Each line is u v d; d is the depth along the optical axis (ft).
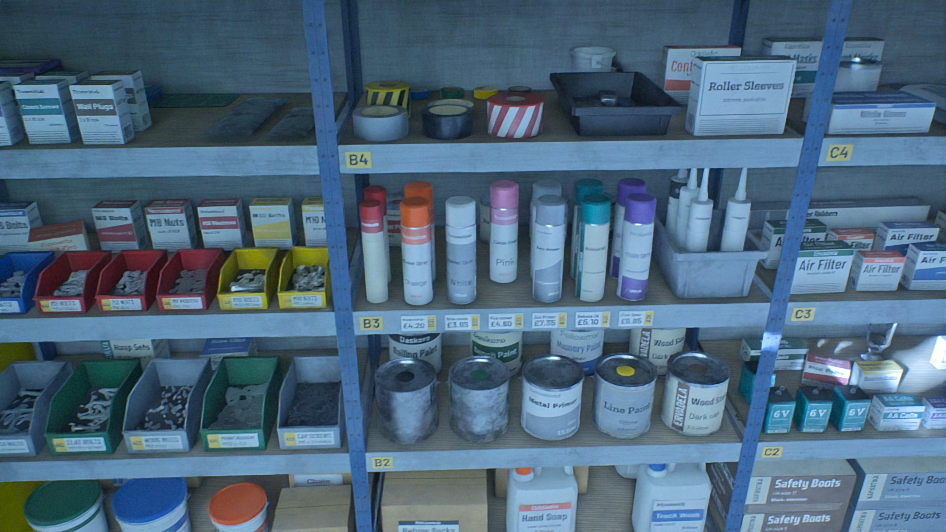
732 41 6.002
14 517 6.721
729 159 4.795
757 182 6.626
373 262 5.187
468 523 6.256
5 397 6.152
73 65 5.961
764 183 6.633
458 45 5.997
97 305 5.321
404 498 6.235
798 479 6.218
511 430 6.036
